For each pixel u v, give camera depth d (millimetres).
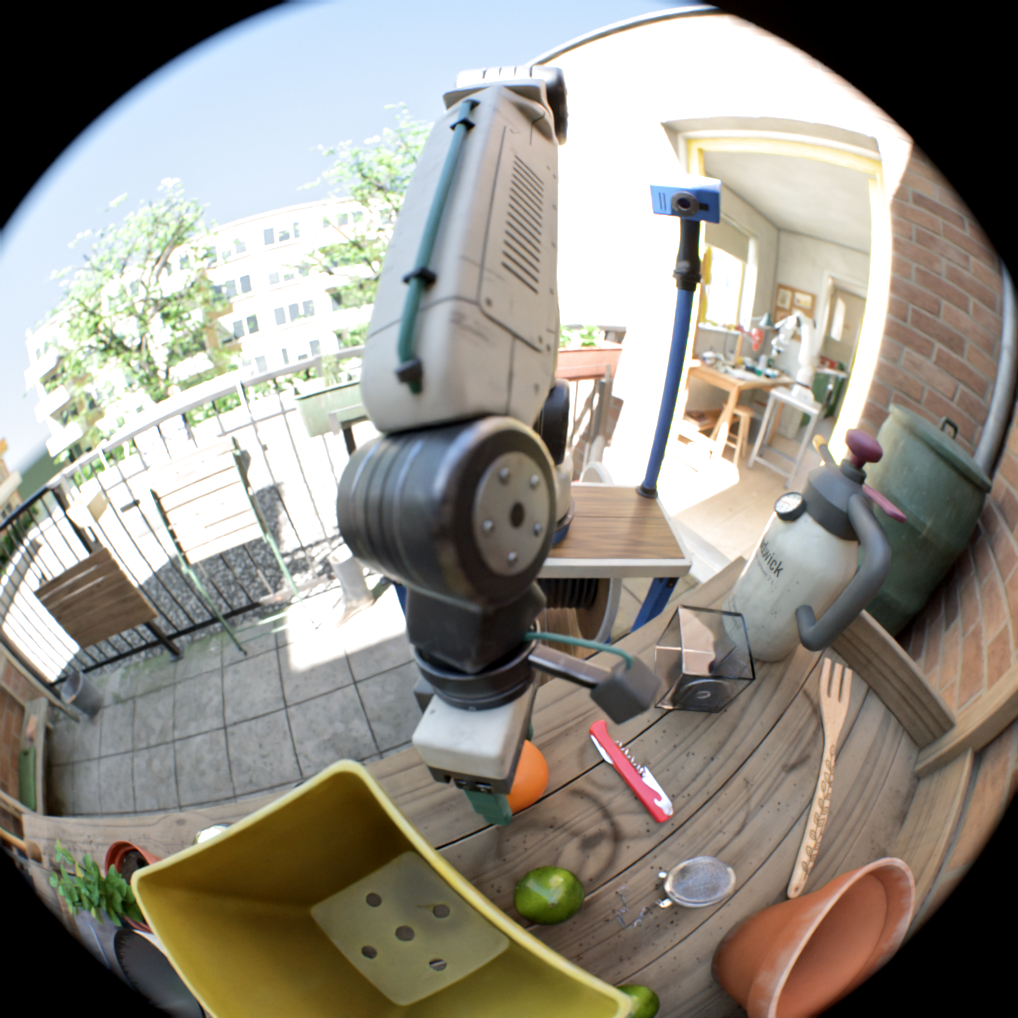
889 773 165
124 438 695
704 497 2138
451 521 111
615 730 297
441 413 124
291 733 1047
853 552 224
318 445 2888
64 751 604
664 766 262
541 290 144
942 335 262
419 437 130
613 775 263
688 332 459
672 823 218
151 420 732
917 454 349
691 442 2808
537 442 143
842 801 173
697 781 245
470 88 93
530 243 132
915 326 345
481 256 112
